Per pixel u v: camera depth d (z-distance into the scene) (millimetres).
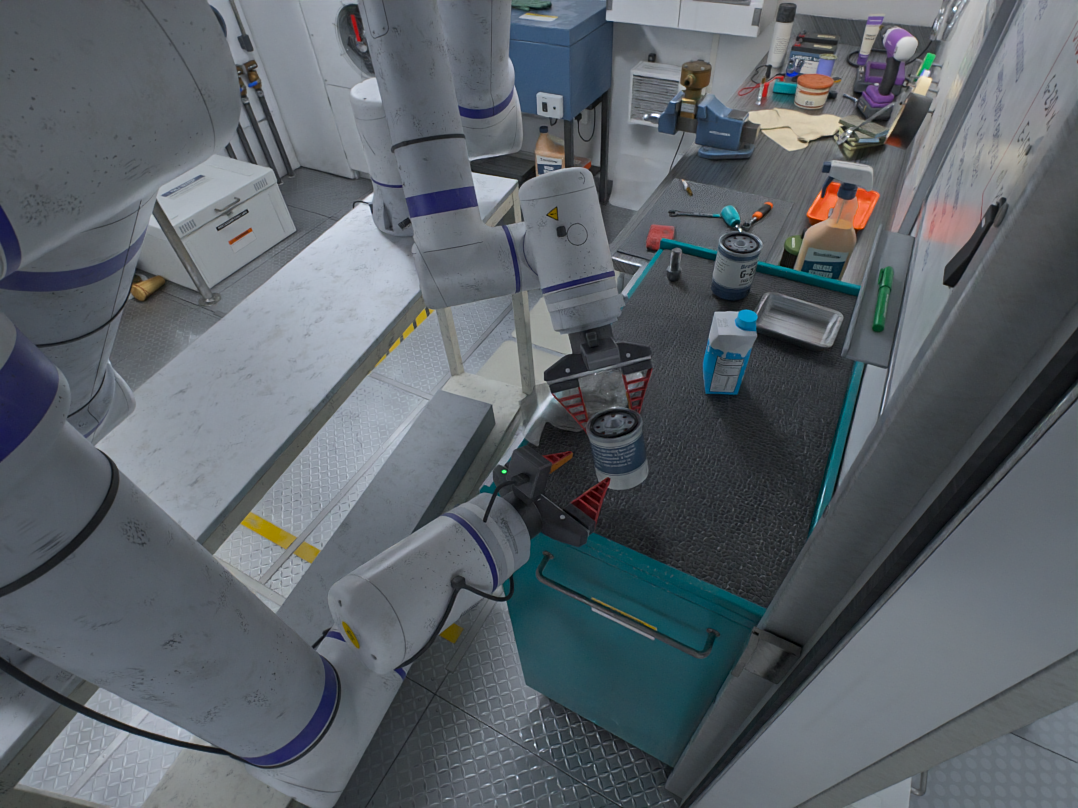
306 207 3432
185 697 393
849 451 846
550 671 1322
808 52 2118
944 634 417
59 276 337
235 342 1090
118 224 321
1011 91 599
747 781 872
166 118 287
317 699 507
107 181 275
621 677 1114
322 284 1206
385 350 1127
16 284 332
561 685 1359
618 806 1411
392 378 2436
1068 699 401
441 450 1760
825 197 1561
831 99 2022
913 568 385
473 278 811
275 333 1104
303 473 2117
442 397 1909
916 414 375
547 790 1437
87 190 268
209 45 295
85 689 709
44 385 274
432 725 1543
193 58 289
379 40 712
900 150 1747
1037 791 1406
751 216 1514
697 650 779
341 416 2300
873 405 786
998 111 628
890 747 576
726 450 901
